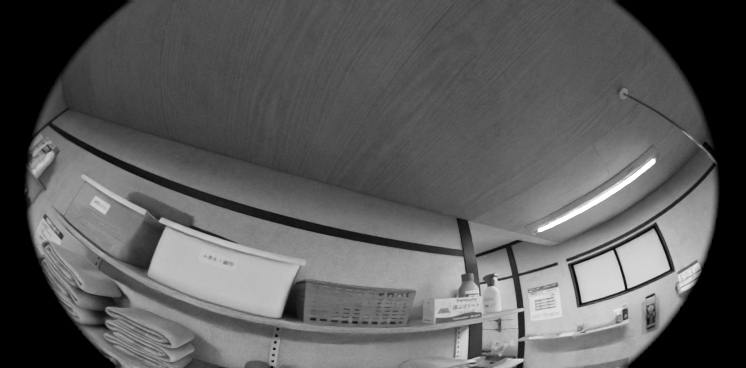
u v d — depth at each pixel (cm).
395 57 43.4
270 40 37.1
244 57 41.2
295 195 84.3
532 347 103.9
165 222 32.9
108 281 18.4
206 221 58.5
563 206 100.8
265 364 27.9
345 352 43.4
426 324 43.4
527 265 195.3
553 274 154.8
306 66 46.5
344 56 43.7
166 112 55.9
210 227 57.9
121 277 25.5
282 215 74.6
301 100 57.4
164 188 56.6
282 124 66.2
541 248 189.8
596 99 37.9
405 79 49.6
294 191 85.6
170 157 66.1
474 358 48.5
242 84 50.3
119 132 53.8
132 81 35.3
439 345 54.0
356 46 40.7
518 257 214.7
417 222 101.9
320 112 61.7
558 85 39.7
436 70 45.7
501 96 49.5
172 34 24.1
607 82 29.4
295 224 74.3
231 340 32.7
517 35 29.3
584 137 54.4
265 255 40.2
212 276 31.9
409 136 68.6
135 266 26.3
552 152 65.4
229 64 42.5
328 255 70.9
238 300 30.9
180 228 34.2
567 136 56.5
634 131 40.2
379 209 98.1
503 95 49.0
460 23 30.6
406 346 51.0
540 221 116.6
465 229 112.8
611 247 103.8
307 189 89.3
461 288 66.4
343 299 40.8
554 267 159.0
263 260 40.0
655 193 68.4
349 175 89.6
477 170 80.5
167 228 33.1
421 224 102.0
